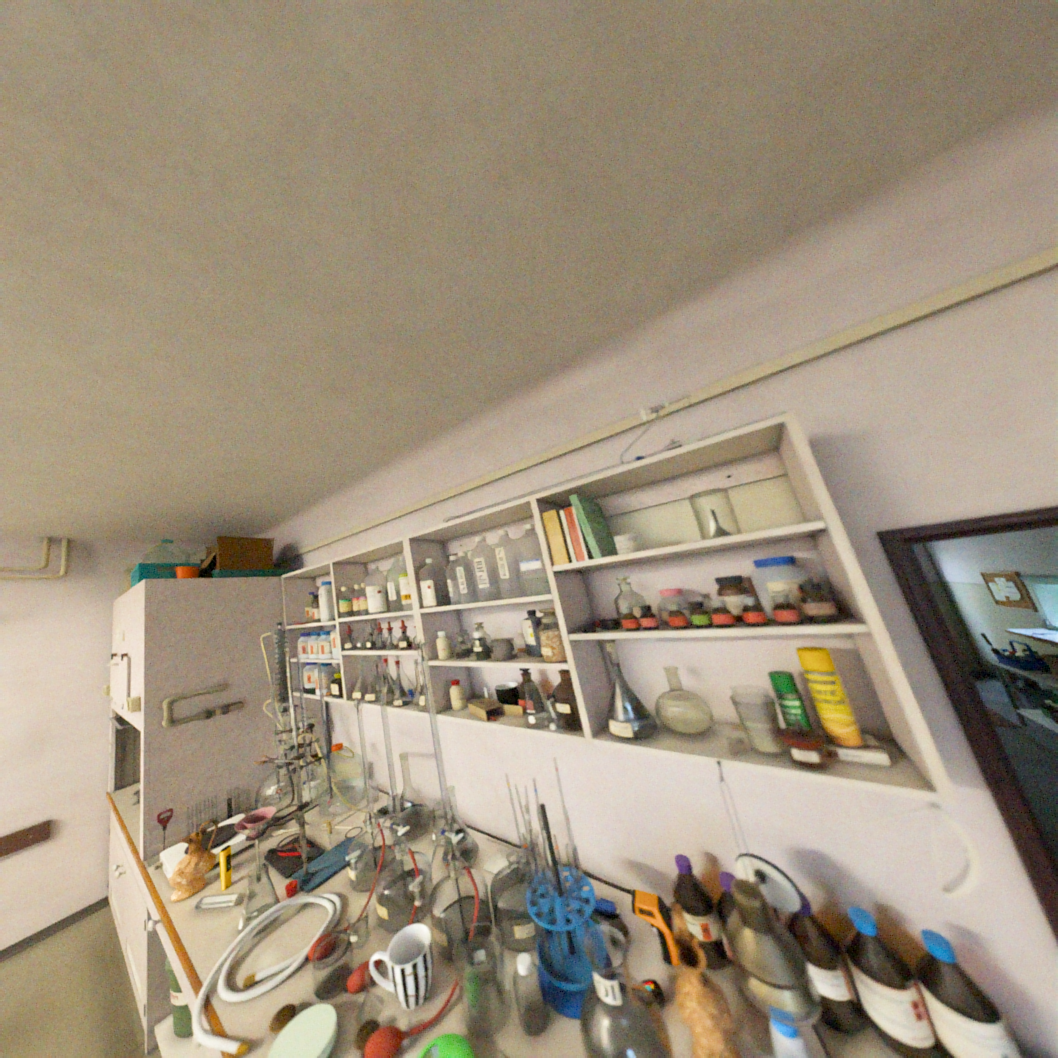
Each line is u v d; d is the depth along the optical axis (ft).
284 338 2.742
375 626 5.654
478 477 4.465
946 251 2.162
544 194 1.965
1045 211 1.948
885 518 2.274
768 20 1.435
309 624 5.739
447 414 4.119
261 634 5.983
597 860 3.335
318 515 7.046
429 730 4.834
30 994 4.774
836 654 2.389
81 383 2.957
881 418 2.303
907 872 2.158
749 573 2.703
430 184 1.855
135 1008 4.429
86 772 6.474
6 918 5.489
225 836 4.330
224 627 5.605
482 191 1.915
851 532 2.368
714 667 2.819
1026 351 1.968
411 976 2.375
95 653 6.960
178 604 5.242
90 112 1.464
